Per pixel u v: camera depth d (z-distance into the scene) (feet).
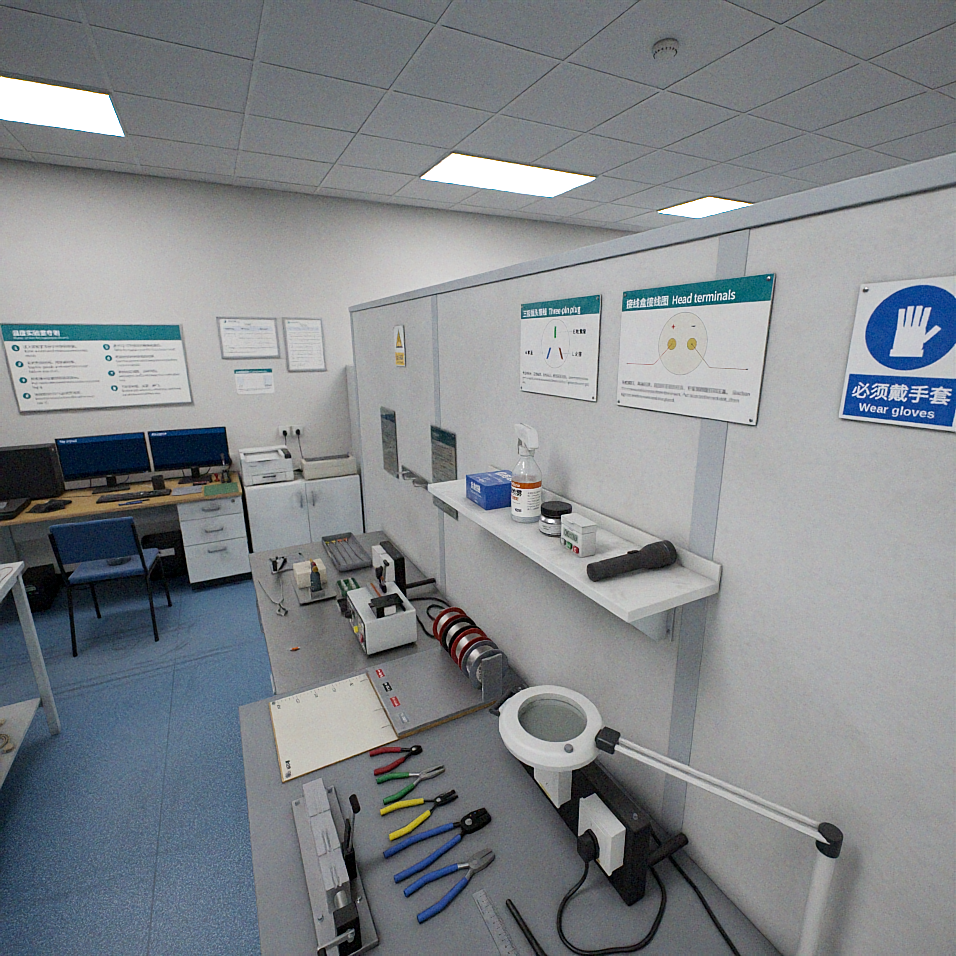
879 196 1.911
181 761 7.574
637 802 3.641
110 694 9.036
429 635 5.713
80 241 11.944
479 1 6.063
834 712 2.327
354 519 14.509
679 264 2.760
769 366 2.390
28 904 5.658
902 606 2.033
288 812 3.589
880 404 1.997
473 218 16.182
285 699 4.699
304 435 15.260
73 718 8.465
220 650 10.299
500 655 4.535
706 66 7.530
